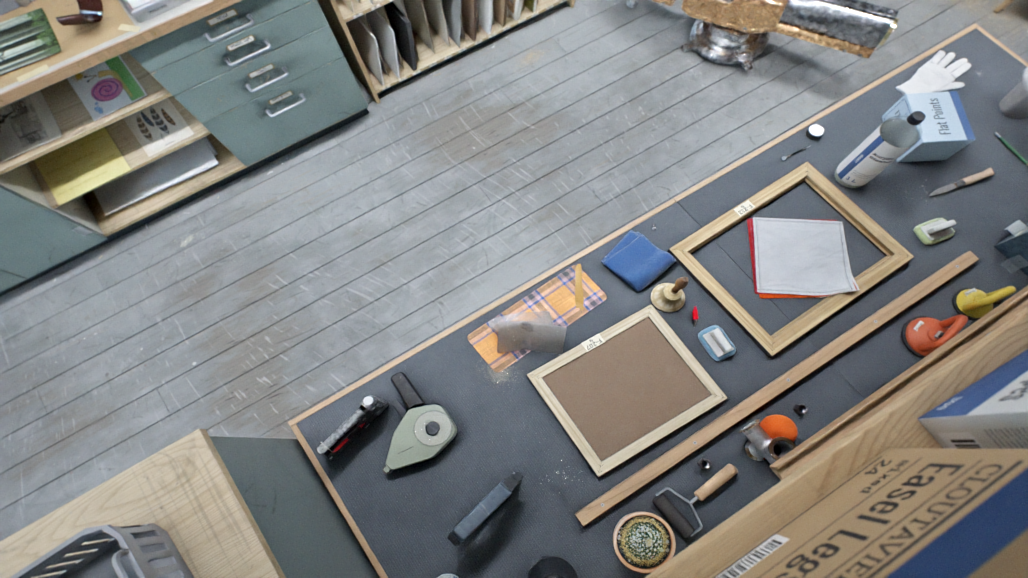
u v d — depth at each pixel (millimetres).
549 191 2419
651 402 1220
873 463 497
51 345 2227
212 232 2379
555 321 1298
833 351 1245
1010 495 341
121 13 1626
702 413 1226
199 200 2431
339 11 2042
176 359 2200
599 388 1231
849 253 1344
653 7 2746
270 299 2276
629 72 2620
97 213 2286
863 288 1294
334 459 1206
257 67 1946
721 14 2456
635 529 1041
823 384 1243
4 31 1609
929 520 356
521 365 1267
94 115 1846
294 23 1876
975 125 1457
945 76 1497
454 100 2583
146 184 2281
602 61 2644
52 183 2036
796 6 2282
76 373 2188
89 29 1608
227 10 1710
